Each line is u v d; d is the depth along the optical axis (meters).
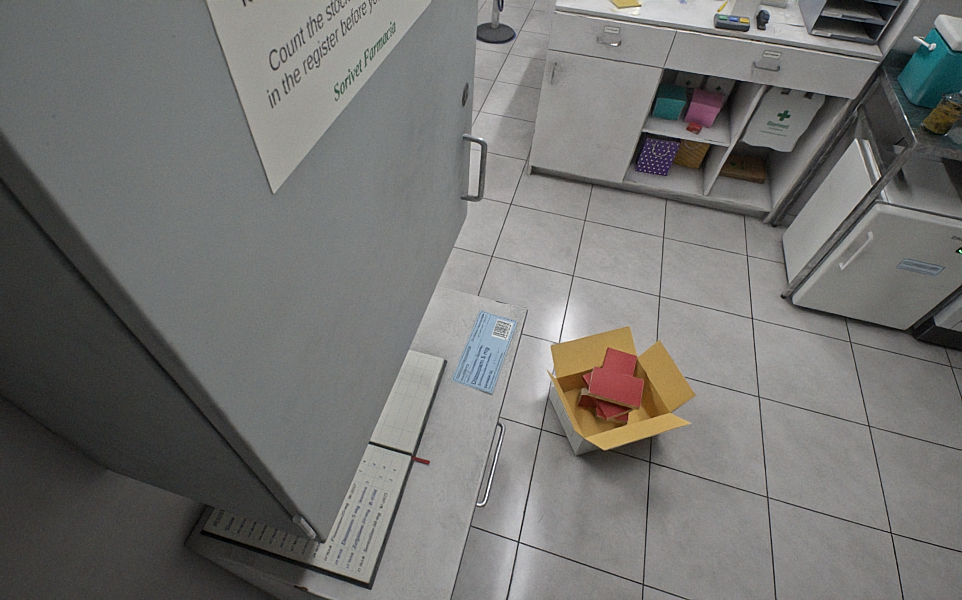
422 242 0.686
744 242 2.610
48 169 0.175
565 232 2.615
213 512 0.863
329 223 0.396
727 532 1.728
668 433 1.942
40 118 0.168
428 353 1.090
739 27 2.066
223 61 0.244
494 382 1.049
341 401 0.527
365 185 0.447
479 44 3.877
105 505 0.653
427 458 0.947
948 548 1.714
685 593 1.610
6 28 0.151
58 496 0.578
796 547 1.706
